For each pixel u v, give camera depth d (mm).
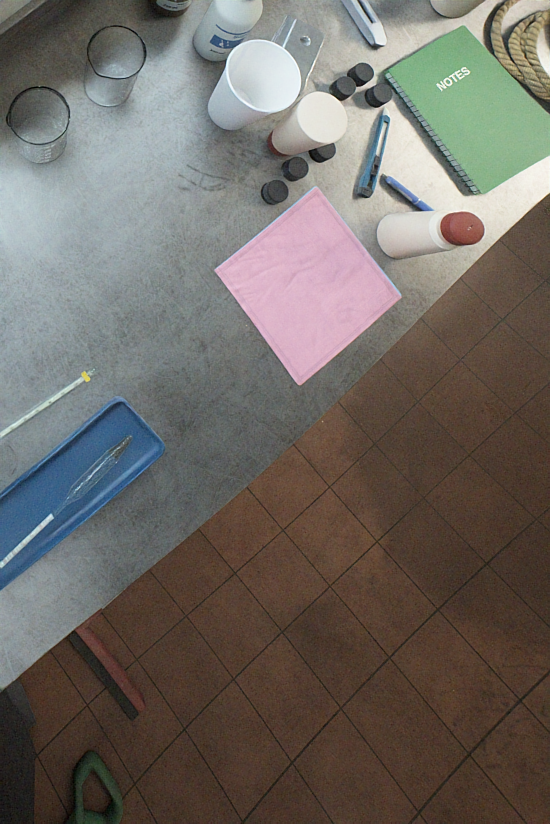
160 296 562
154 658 1204
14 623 497
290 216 563
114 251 577
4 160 612
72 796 1162
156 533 505
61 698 1204
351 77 585
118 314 562
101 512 516
